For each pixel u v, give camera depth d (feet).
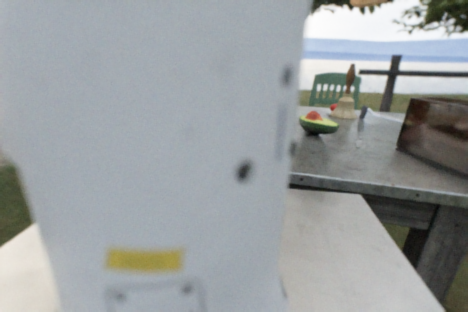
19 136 0.229
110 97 0.188
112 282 0.259
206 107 0.206
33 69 0.189
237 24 0.194
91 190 0.220
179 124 0.203
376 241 0.854
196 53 0.188
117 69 0.181
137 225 0.231
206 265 0.267
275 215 0.324
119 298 0.264
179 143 0.209
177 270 0.256
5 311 0.592
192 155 0.216
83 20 0.170
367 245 0.834
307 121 1.877
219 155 0.226
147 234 0.235
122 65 0.180
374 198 1.405
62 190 0.228
